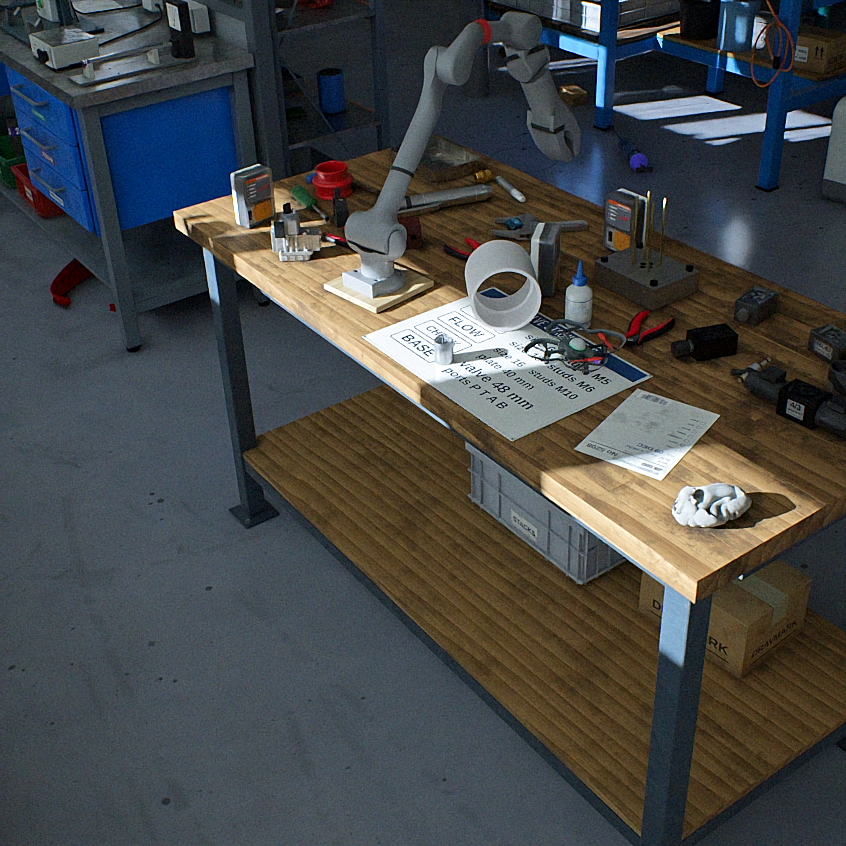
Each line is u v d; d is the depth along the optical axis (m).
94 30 3.943
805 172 4.919
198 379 3.740
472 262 2.170
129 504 3.203
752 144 5.213
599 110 5.417
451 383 2.013
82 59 3.634
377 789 2.366
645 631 2.398
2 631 2.805
